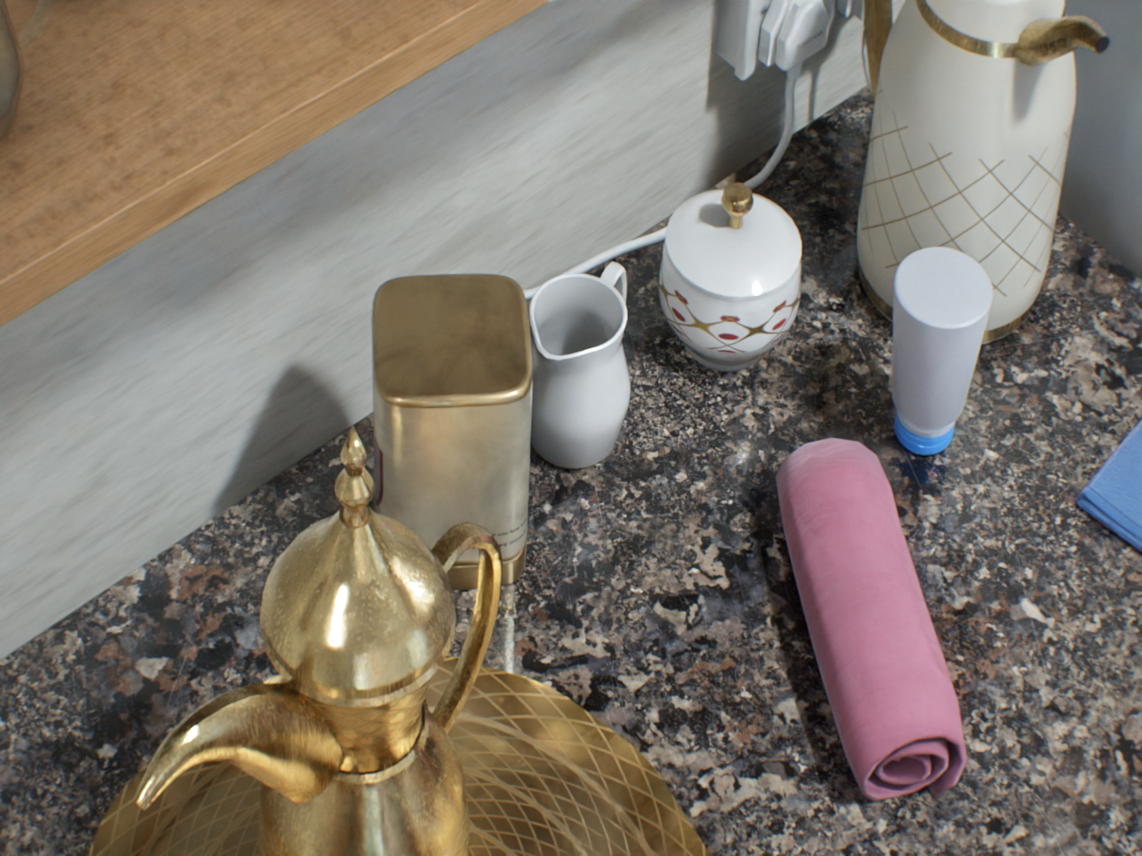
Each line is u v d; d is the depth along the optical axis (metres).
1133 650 1.483
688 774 1.415
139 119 1.091
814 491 1.488
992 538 1.536
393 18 1.142
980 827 1.399
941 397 1.532
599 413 1.525
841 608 1.434
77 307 1.384
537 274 1.677
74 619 1.468
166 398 1.475
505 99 1.561
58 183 1.064
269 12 1.141
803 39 1.659
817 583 1.454
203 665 1.451
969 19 1.507
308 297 1.522
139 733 1.418
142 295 1.417
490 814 1.388
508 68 1.548
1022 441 1.588
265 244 1.470
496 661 1.462
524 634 1.475
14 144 1.078
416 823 1.296
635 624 1.483
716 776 1.415
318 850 1.293
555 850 1.374
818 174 1.742
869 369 1.624
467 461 1.428
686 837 1.369
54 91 1.102
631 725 1.436
